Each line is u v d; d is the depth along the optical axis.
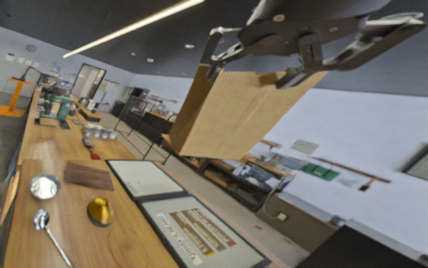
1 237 0.522
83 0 1.409
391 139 1.488
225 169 2.228
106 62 4.868
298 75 0.172
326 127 1.823
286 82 0.184
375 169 1.505
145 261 0.317
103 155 0.815
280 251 1.352
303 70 0.169
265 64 1.690
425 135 1.371
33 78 4.574
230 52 0.193
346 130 1.706
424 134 1.376
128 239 0.354
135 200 0.479
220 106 0.245
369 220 1.450
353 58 0.140
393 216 1.371
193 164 2.608
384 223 1.392
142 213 0.440
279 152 2.071
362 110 1.666
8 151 1.694
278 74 0.198
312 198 1.744
